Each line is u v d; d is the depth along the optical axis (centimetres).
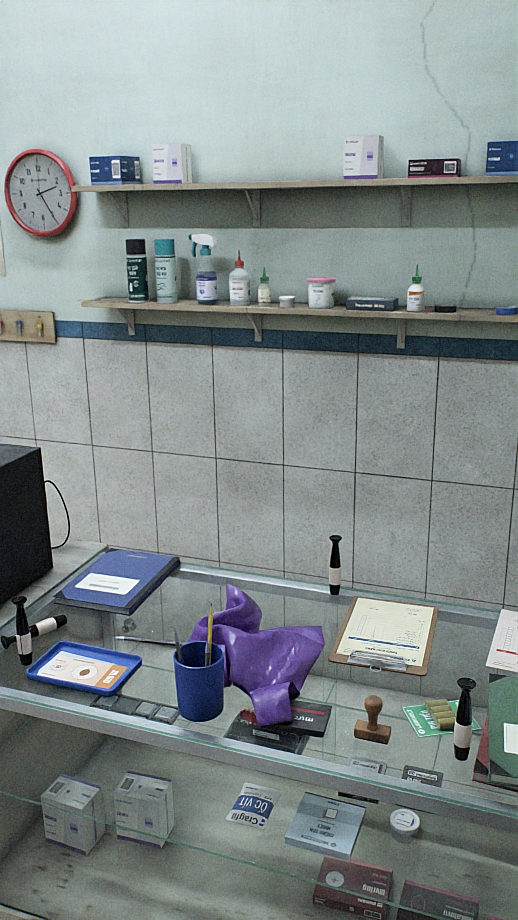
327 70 227.8
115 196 262.2
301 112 233.8
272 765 114.7
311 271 246.8
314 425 261.7
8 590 159.1
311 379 257.3
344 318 247.6
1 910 147.2
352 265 241.8
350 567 272.7
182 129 247.7
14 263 283.4
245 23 231.8
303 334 253.8
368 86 225.3
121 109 252.7
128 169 247.8
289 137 237.1
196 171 250.1
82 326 281.6
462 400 242.4
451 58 215.9
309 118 233.5
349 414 256.4
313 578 279.1
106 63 249.9
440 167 214.0
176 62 242.2
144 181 257.2
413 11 215.8
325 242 242.6
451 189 225.7
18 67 260.7
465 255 229.7
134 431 286.9
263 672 129.4
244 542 284.6
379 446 256.0
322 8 223.5
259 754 115.0
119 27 245.1
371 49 222.2
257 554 284.2
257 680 128.6
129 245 250.9
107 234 267.3
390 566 267.3
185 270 261.4
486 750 112.5
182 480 285.9
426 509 256.8
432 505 255.7
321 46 226.5
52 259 277.6
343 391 254.8
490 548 253.2
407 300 227.1
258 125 239.2
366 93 226.0
